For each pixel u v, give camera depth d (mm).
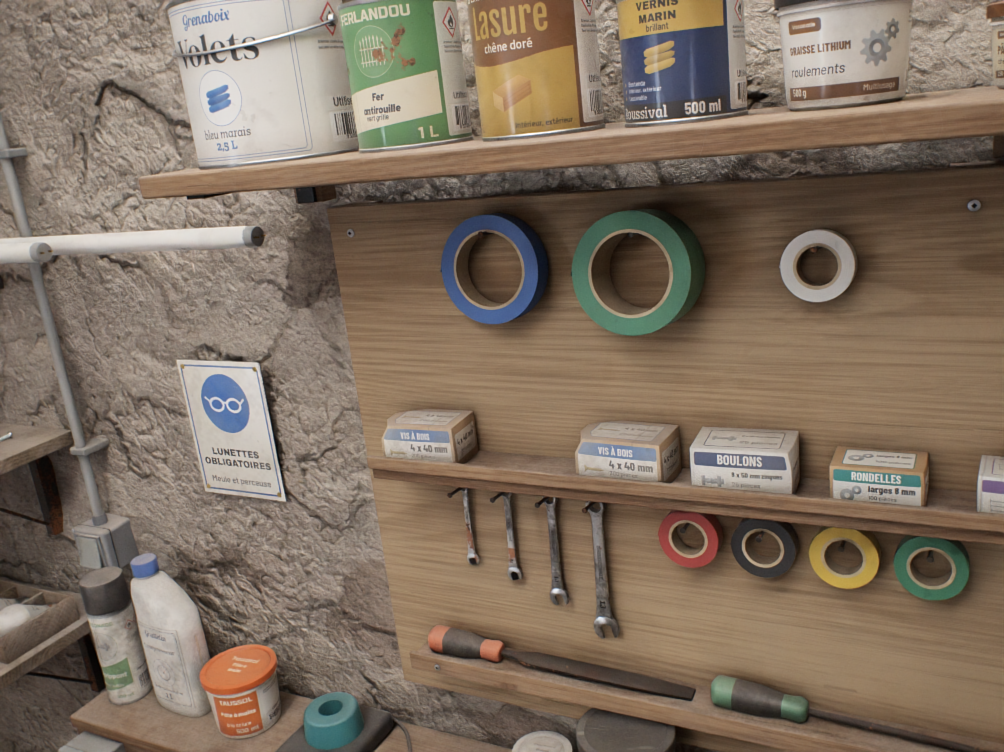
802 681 956
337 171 800
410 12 795
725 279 863
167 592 1301
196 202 1208
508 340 991
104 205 1269
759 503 832
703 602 980
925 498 786
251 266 1190
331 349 1157
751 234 840
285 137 869
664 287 893
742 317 867
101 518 1445
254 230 1081
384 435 1026
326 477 1234
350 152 913
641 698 990
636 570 1007
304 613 1335
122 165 1238
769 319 856
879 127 597
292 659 1378
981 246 758
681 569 980
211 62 852
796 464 847
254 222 1168
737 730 941
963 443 811
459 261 958
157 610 1291
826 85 661
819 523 819
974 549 835
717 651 991
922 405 817
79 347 1375
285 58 853
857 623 908
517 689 1061
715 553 926
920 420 822
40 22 1218
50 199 1318
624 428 927
